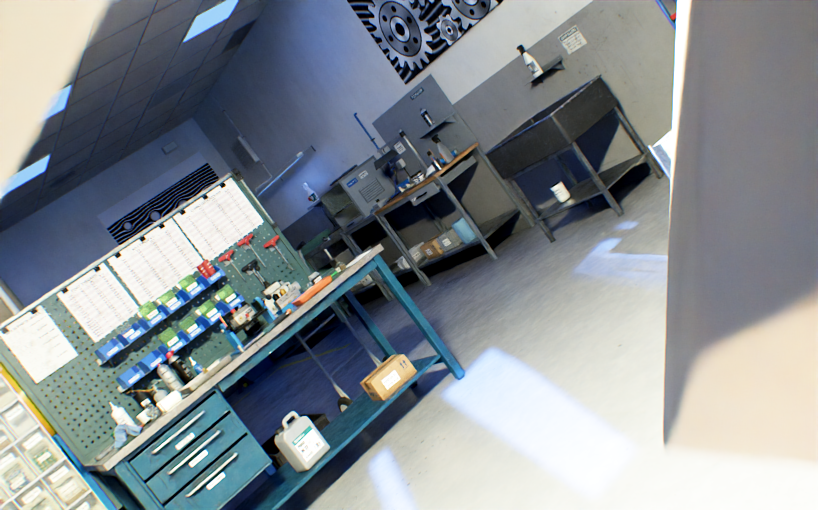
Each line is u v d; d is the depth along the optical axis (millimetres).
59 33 76
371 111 8910
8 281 10602
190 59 9094
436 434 4544
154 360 4903
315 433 4811
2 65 62
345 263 5256
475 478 3697
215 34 8847
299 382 8804
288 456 4778
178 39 8130
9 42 61
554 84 6920
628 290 4594
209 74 10337
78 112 8134
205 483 4389
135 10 6649
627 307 4367
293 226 11735
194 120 12028
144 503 4251
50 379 4807
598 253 5662
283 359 11195
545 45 6757
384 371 5045
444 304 7491
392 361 5105
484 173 8183
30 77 72
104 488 4802
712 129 52
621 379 3623
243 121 11023
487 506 3379
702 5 60
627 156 6811
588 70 6597
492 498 3413
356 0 8018
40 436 4478
